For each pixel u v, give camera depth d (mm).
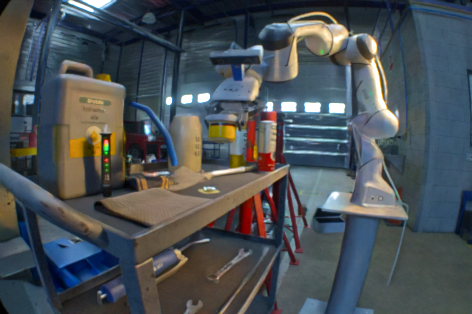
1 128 598
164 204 378
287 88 9761
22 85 4319
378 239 2078
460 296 876
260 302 985
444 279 1127
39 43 8034
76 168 361
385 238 2081
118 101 450
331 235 2293
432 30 1847
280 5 9542
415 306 955
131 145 8141
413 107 2401
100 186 418
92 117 390
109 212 310
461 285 981
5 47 538
